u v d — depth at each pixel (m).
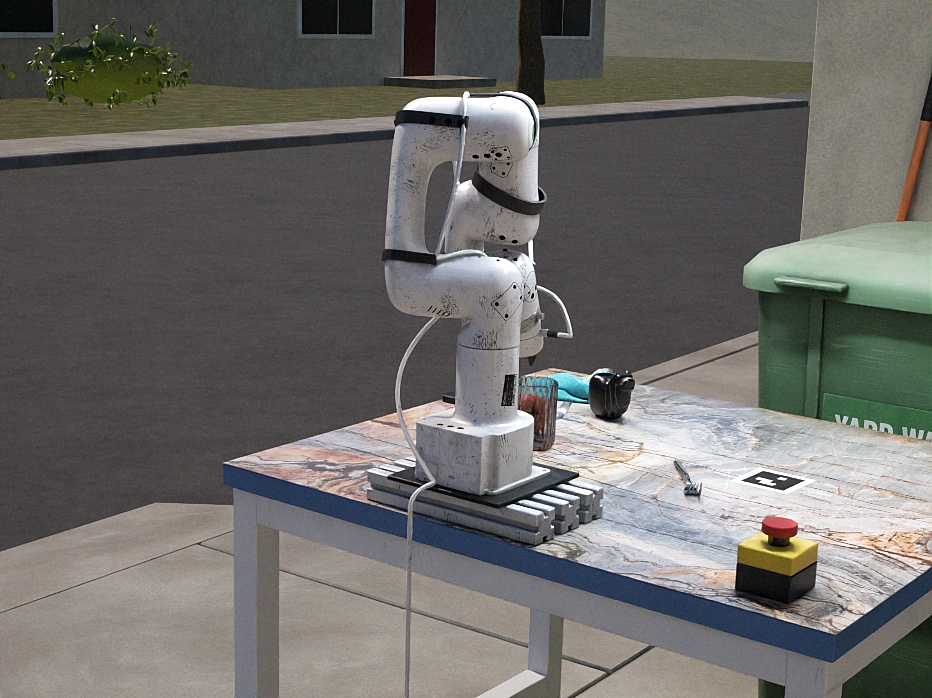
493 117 1.904
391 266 1.916
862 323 2.534
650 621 1.769
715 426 2.427
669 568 1.797
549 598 1.854
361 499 2.017
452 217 2.062
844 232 2.864
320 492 2.050
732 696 3.296
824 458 2.267
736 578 1.732
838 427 2.442
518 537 1.871
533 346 2.142
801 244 2.671
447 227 2.074
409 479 1.953
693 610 1.719
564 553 1.837
